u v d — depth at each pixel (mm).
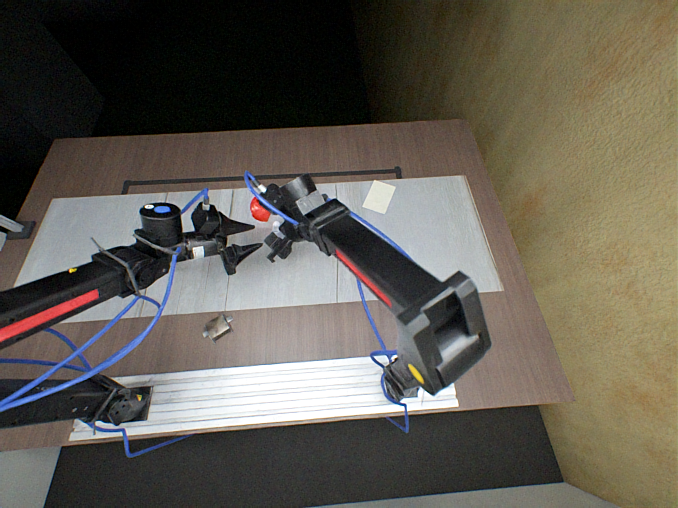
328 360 661
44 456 1279
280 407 619
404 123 1054
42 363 442
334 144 1009
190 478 1307
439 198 906
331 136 1025
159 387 636
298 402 623
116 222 866
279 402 623
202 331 728
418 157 983
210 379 650
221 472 1316
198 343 716
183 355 703
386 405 621
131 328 732
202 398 633
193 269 800
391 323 737
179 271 797
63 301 370
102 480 1305
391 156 985
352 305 758
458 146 1005
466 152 992
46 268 801
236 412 615
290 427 1392
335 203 427
